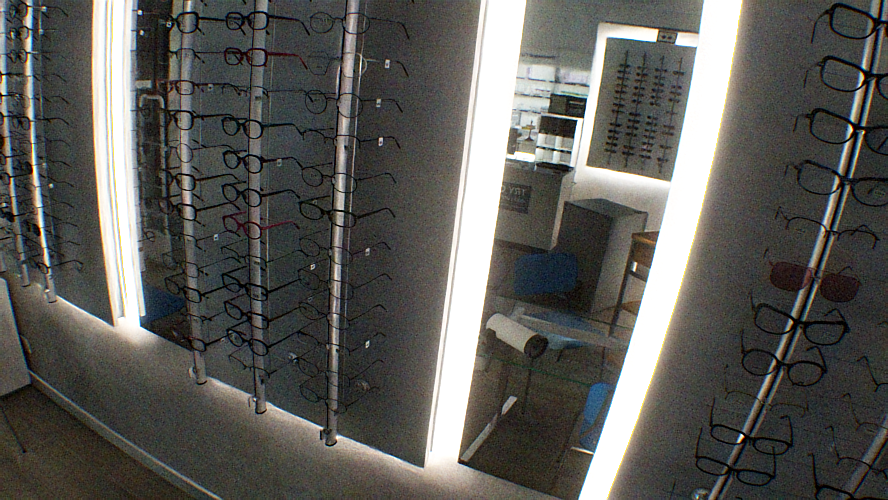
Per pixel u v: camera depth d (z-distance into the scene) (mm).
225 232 1426
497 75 1084
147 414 2103
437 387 1277
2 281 2395
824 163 787
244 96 1271
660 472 1064
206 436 1934
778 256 860
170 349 1867
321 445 1640
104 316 1863
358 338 1318
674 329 976
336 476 1655
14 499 1883
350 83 986
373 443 1404
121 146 1686
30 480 2009
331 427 1250
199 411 1901
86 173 1673
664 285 1053
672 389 1008
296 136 1234
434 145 1089
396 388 1311
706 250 914
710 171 876
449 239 1133
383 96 1108
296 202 1286
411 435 1335
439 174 1102
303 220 1292
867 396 838
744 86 813
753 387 934
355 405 1391
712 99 919
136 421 2174
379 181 1169
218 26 1251
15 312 2516
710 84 913
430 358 1240
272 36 1081
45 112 1714
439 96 1055
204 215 1447
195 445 1995
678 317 967
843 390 857
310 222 1284
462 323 1284
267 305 1300
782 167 820
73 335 2228
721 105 915
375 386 1265
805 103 776
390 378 1310
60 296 2001
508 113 1097
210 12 1251
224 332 1547
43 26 1606
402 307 1234
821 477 910
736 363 939
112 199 1735
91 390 2306
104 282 1795
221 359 1593
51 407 2514
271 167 1292
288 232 1323
